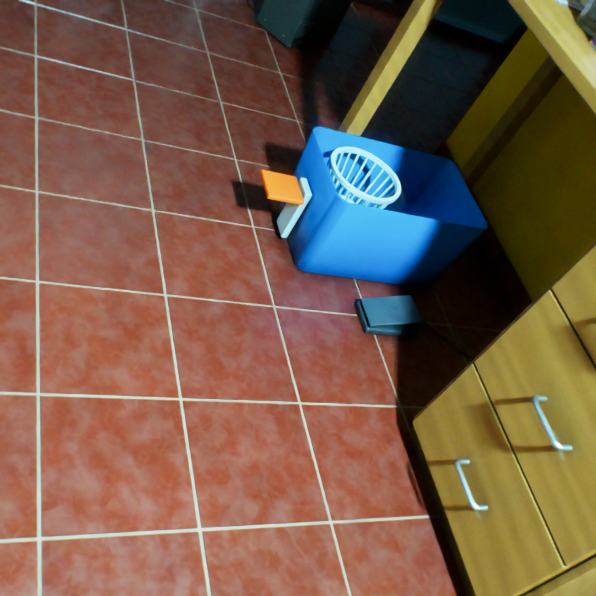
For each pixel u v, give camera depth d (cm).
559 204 188.4
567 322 113.1
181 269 154.2
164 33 215.7
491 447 125.0
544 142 195.4
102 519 111.3
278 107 216.7
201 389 135.7
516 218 201.9
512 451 120.8
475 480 127.7
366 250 168.8
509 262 201.8
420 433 142.8
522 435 118.9
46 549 104.8
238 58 225.6
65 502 110.5
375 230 163.1
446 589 130.6
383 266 175.8
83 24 199.6
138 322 139.6
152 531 113.7
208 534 117.3
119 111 180.9
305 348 155.0
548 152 193.7
